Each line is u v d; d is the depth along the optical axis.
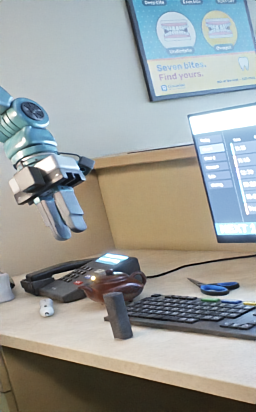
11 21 2.072
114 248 2.248
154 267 1.824
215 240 1.908
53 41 2.153
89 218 2.198
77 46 2.203
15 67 2.072
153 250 2.091
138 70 2.340
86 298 1.587
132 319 1.301
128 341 1.199
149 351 1.125
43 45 2.132
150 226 2.091
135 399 1.685
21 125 1.081
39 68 2.120
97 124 2.233
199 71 2.480
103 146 2.243
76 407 1.589
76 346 1.220
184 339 1.159
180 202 1.969
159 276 1.699
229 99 2.581
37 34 2.121
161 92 2.374
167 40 2.401
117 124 2.279
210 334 1.157
